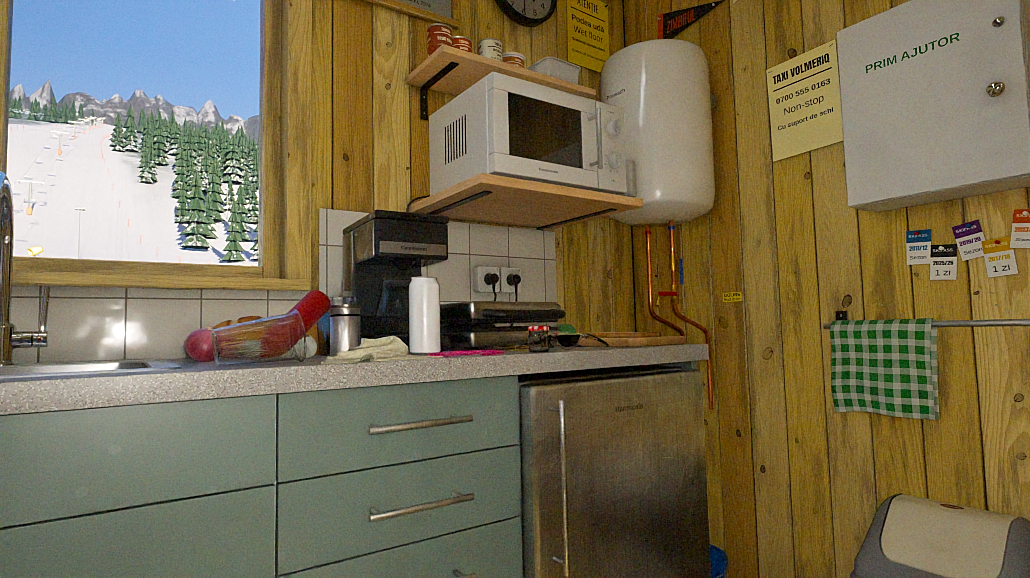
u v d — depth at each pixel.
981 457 1.331
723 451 1.891
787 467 1.711
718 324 1.917
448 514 1.070
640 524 1.297
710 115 1.820
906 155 1.335
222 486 0.861
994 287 1.316
